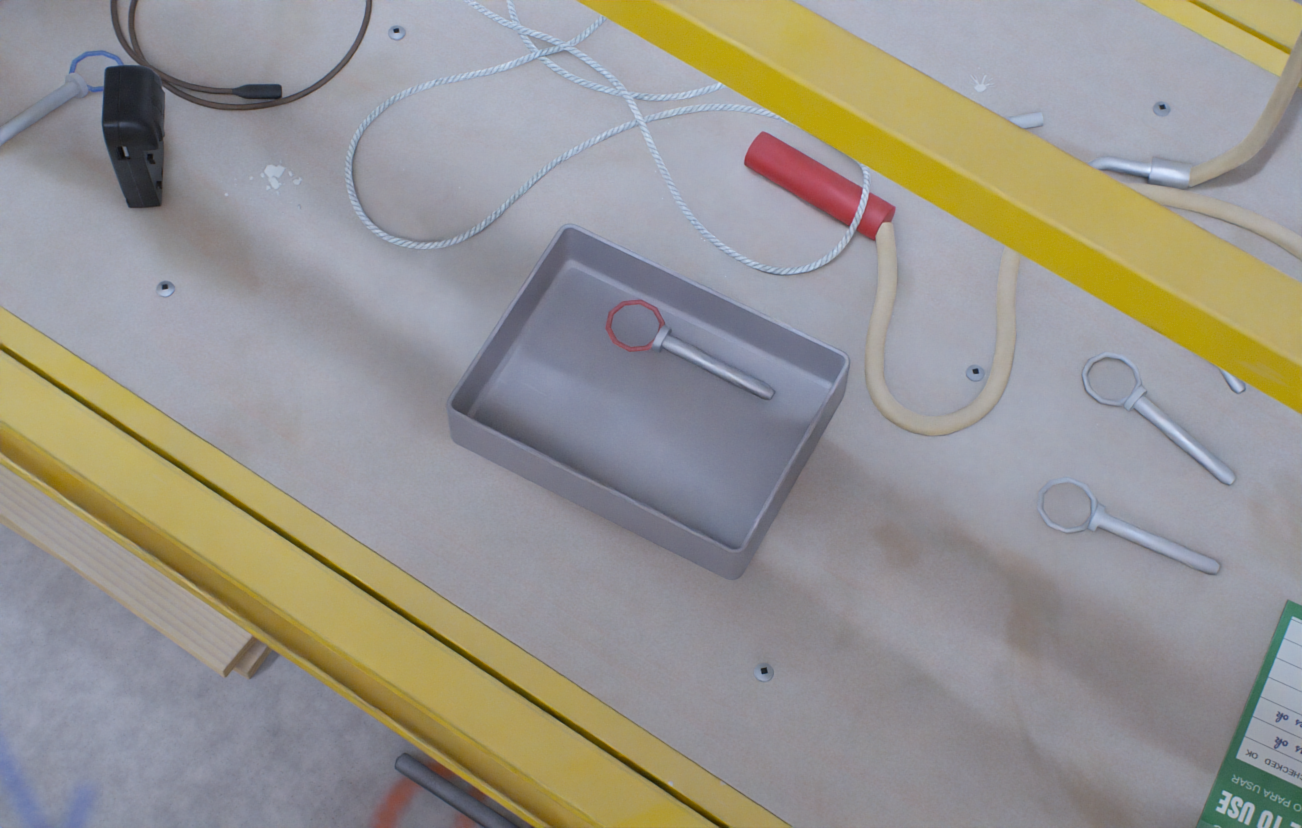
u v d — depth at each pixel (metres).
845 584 1.407
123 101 1.444
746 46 0.730
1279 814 1.344
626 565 1.411
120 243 1.507
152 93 1.455
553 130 1.551
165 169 1.533
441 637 1.393
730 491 1.430
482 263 1.504
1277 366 0.690
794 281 1.502
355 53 1.576
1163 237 0.701
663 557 1.414
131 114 1.440
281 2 1.595
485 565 1.410
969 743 1.364
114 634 2.202
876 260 1.509
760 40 0.731
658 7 0.740
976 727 1.368
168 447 1.441
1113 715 1.373
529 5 1.596
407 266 1.503
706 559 1.394
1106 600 1.405
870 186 1.535
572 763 1.353
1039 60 1.582
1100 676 1.383
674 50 0.754
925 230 1.520
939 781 1.353
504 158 1.540
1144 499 1.436
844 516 1.428
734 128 1.554
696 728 1.365
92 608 2.213
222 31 1.583
